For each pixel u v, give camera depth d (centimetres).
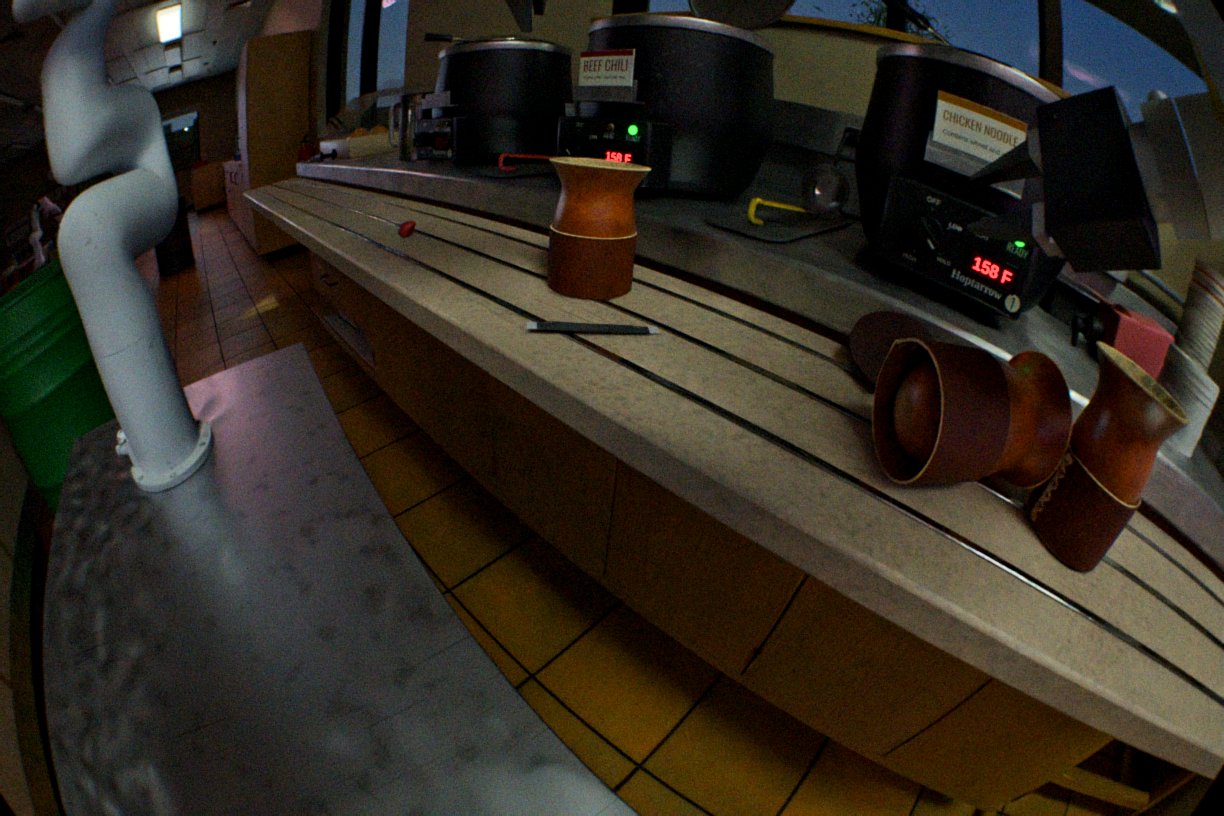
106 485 30.6
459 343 41.1
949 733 45.8
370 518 36.0
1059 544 18.8
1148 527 19.2
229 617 24.8
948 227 35.1
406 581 31.4
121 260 23.8
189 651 21.0
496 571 114.4
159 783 11.0
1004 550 20.5
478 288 46.5
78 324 70.0
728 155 60.5
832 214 75.7
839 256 48.3
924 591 18.9
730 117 56.3
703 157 60.1
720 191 65.9
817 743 75.8
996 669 16.0
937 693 46.6
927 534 22.2
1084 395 26.3
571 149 60.6
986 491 25.2
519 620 102.9
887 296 38.4
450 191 79.2
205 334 211.0
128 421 29.1
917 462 25.3
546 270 52.8
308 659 24.2
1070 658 12.9
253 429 43.3
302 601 28.0
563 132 63.6
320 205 91.1
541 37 119.8
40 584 56.3
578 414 32.8
